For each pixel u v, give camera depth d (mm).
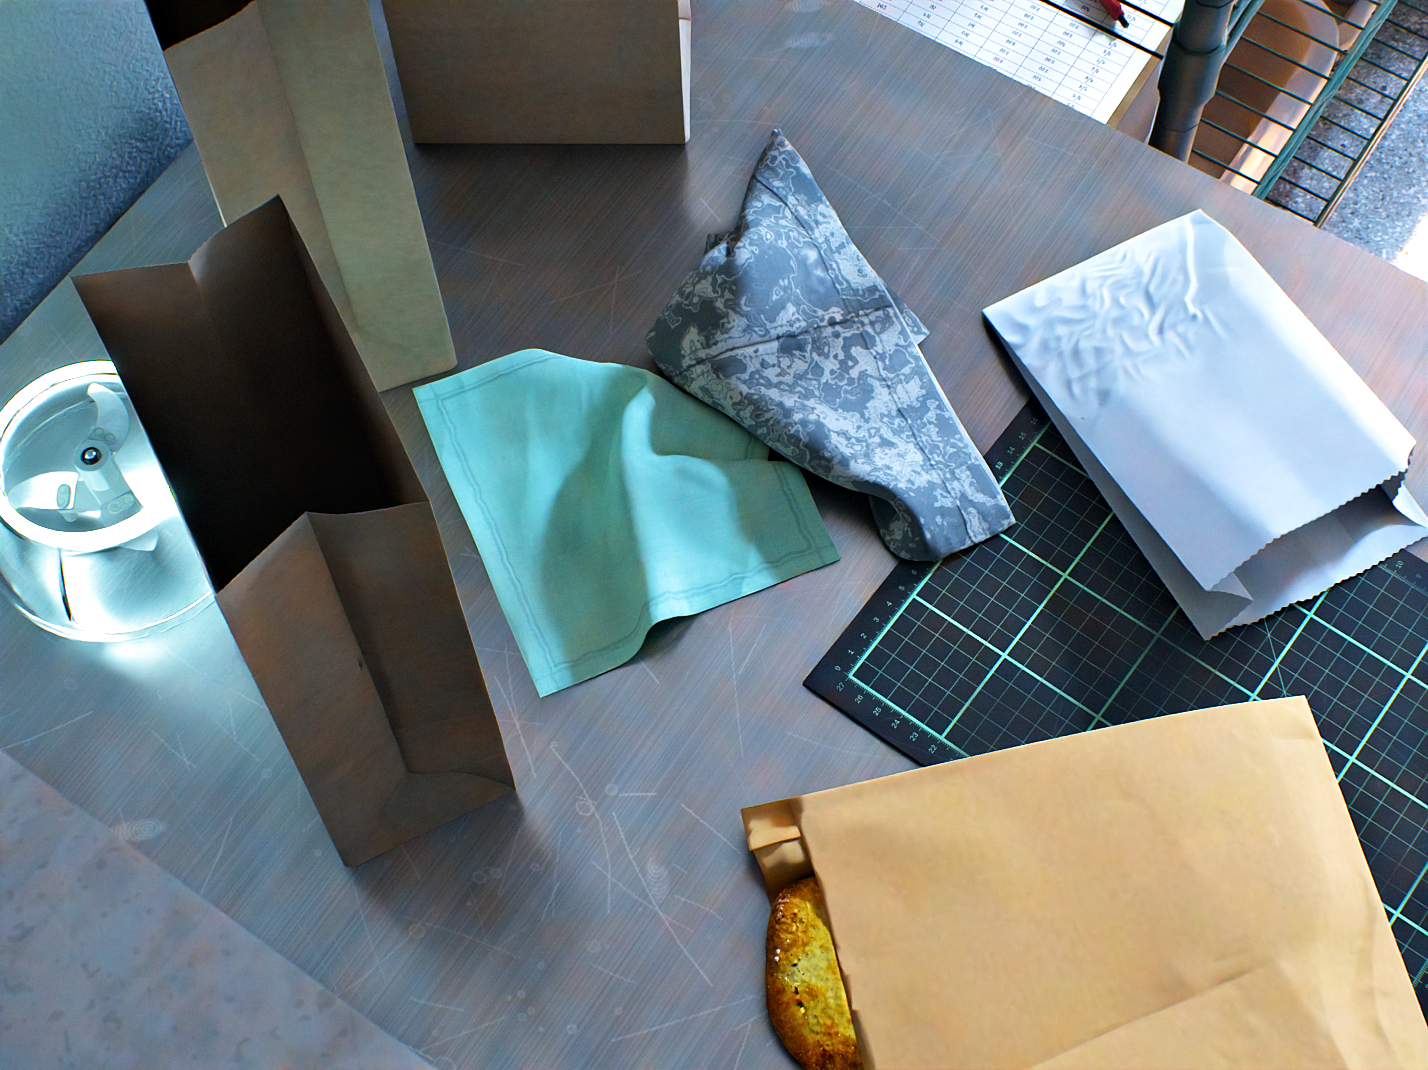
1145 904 898
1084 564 995
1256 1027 874
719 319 1019
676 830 942
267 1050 194
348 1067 193
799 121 1117
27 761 961
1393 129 2283
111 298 770
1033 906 899
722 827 943
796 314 1030
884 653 976
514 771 956
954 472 1010
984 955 891
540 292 1071
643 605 970
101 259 1084
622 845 940
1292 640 976
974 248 1080
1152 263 1054
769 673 976
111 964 197
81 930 199
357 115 878
